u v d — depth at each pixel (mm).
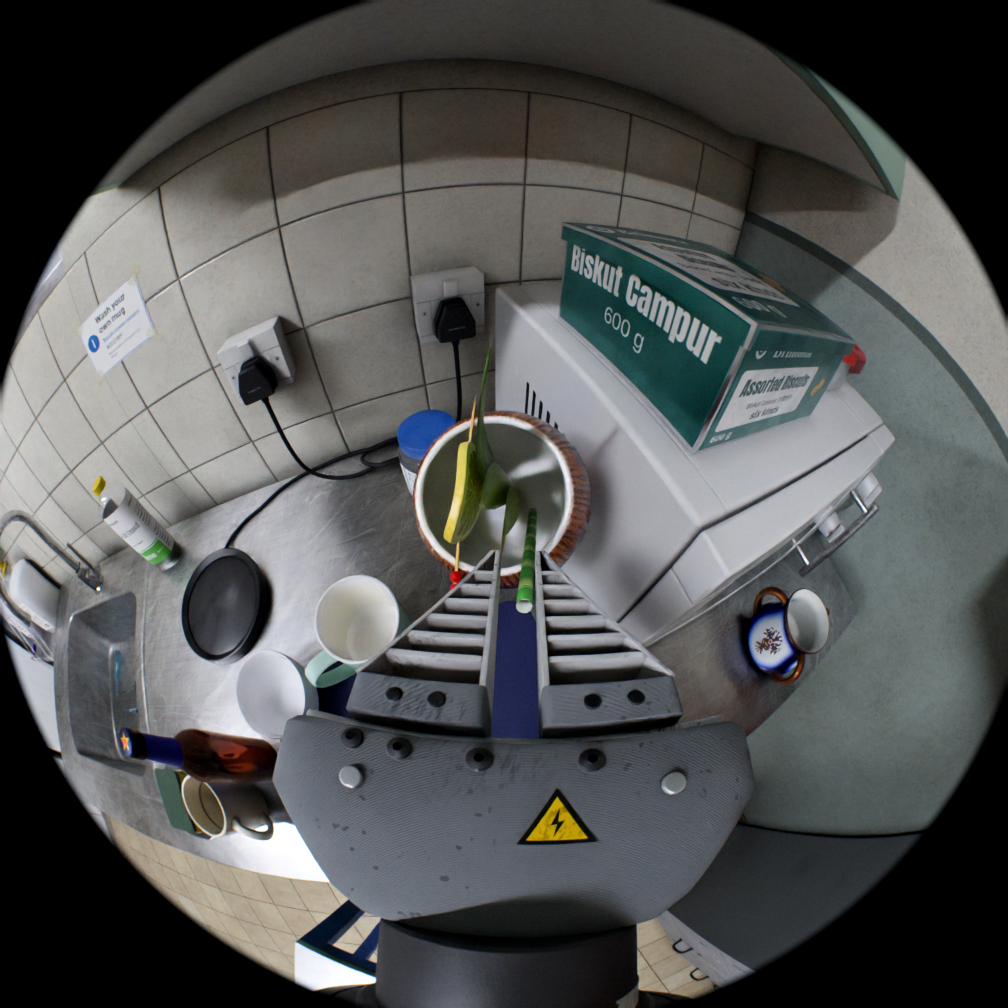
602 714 74
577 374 242
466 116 202
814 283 330
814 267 313
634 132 246
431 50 91
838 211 197
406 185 262
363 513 483
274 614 382
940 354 148
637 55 82
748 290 151
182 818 127
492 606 113
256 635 355
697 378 169
